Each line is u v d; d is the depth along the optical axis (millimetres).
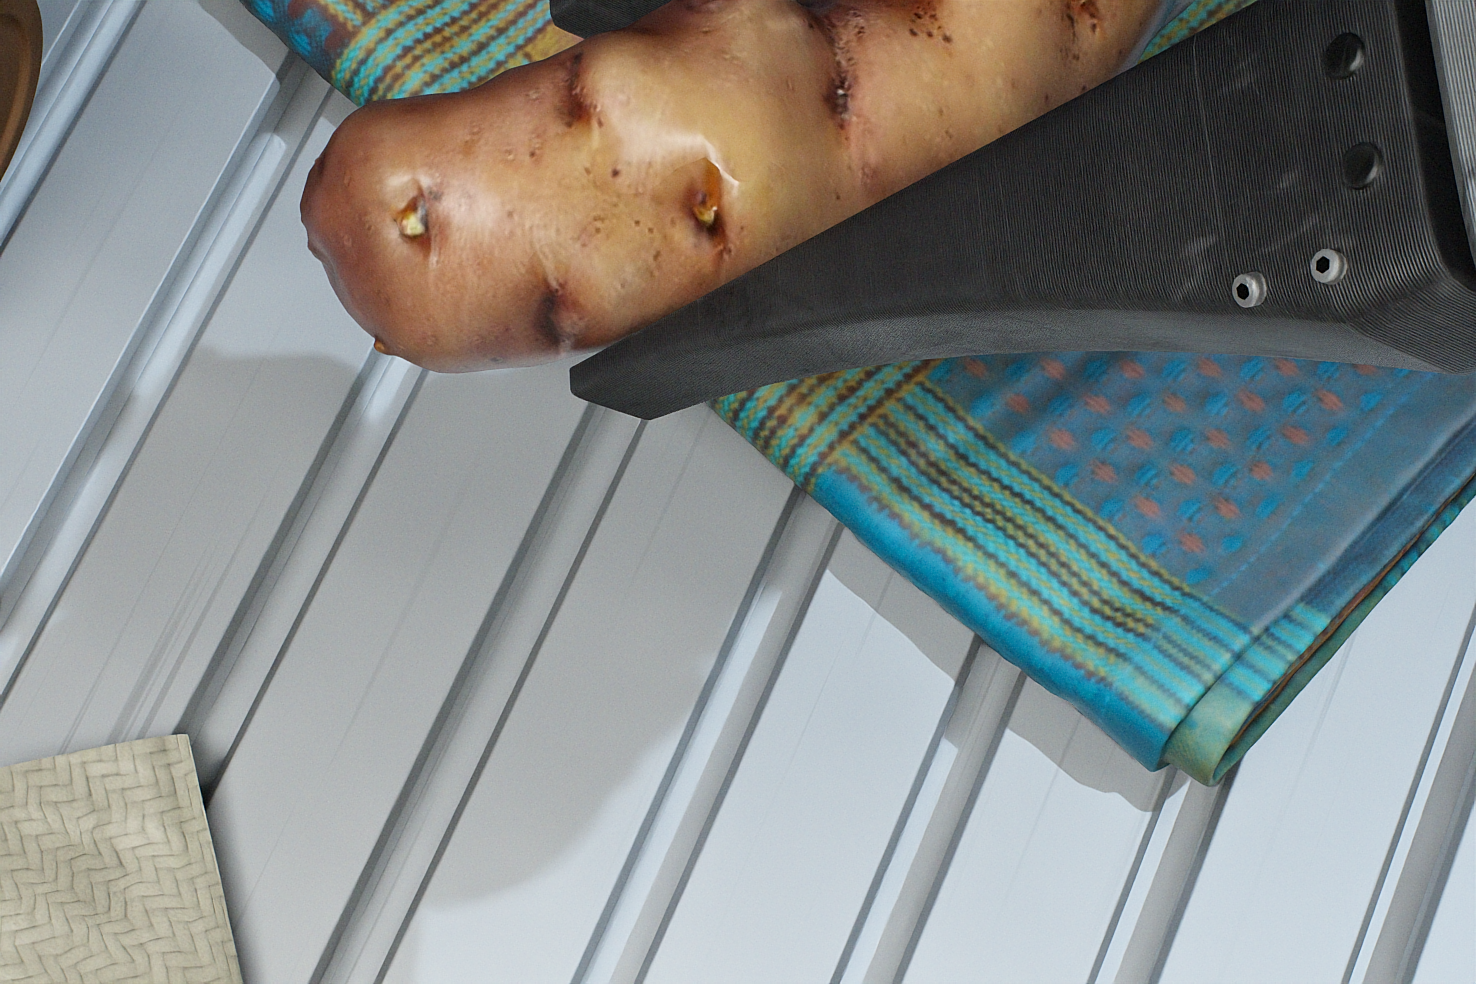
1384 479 587
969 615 579
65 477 596
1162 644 569
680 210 399
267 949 564
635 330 403
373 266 396
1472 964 575
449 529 595
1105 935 574
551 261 393
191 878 556
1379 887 581
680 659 588
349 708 581
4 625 596
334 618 587
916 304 364
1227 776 587
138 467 596
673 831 588
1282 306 326
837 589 595
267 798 574
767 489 601
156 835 557
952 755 597
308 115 638
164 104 624
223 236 628
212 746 589
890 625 593
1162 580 579
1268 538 584
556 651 587
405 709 581
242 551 591
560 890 571
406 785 577
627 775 579
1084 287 345
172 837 558
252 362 605
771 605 606
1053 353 600
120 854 555
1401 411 596
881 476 586
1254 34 335
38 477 594
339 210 396
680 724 583
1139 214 341
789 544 611
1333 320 322
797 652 590
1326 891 579
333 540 606
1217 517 587
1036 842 579
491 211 390
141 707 579
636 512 598
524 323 399
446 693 583
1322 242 322
